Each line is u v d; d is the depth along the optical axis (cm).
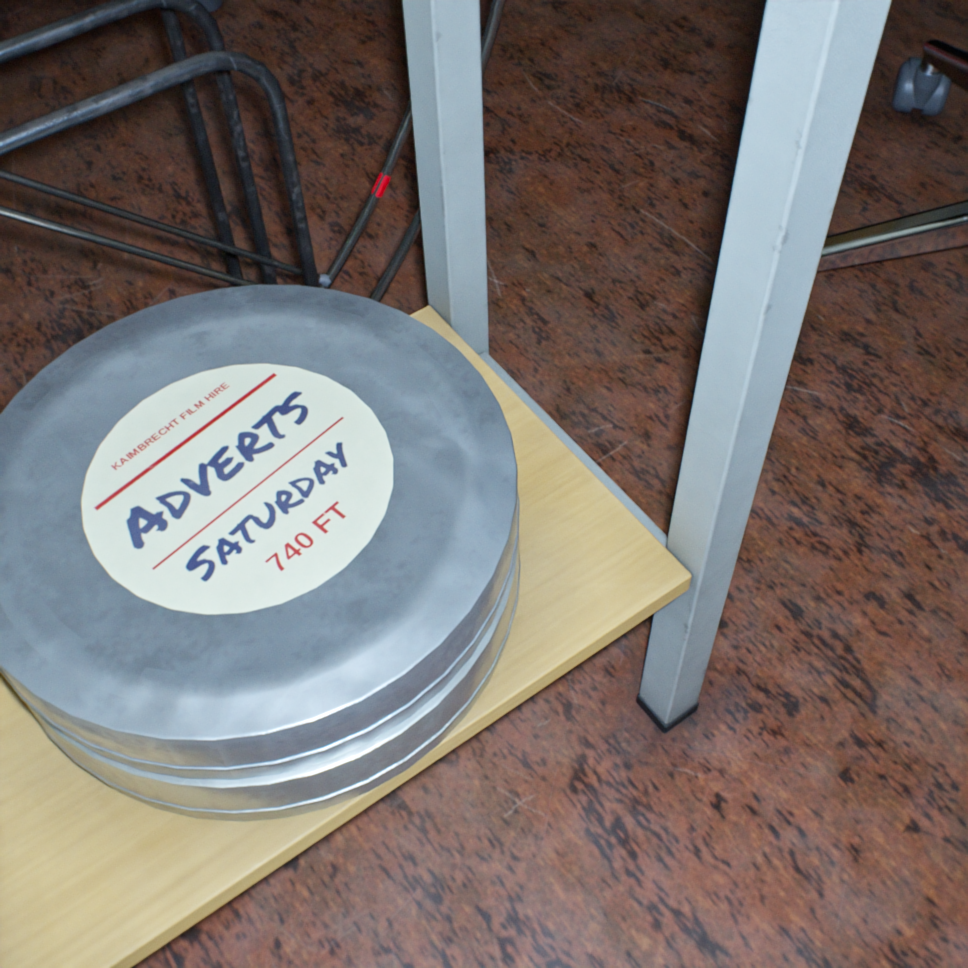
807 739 81.1
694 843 76.9
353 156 119.1
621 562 66.1
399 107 123.8
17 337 104.8
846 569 89.2
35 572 54.8
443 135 65.3
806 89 40.4
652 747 80.9
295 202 70.2
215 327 63.9
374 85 126.1
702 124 121.4
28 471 58.3
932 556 89.8
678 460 95.6
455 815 78.3
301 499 57.0
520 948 73.2
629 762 80.3
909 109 120.2
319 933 73.9
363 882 75.7
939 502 92.8
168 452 58.8
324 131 121.6
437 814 78.3
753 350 50.6
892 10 133.2
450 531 55.7
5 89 126.6
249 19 133.8
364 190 116.0
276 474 57.9
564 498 68.8
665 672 76.0
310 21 133.4
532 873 75.9
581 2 135.0
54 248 111.6
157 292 107.9
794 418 98.1
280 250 111.0
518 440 71.4
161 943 55.3
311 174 117.5
